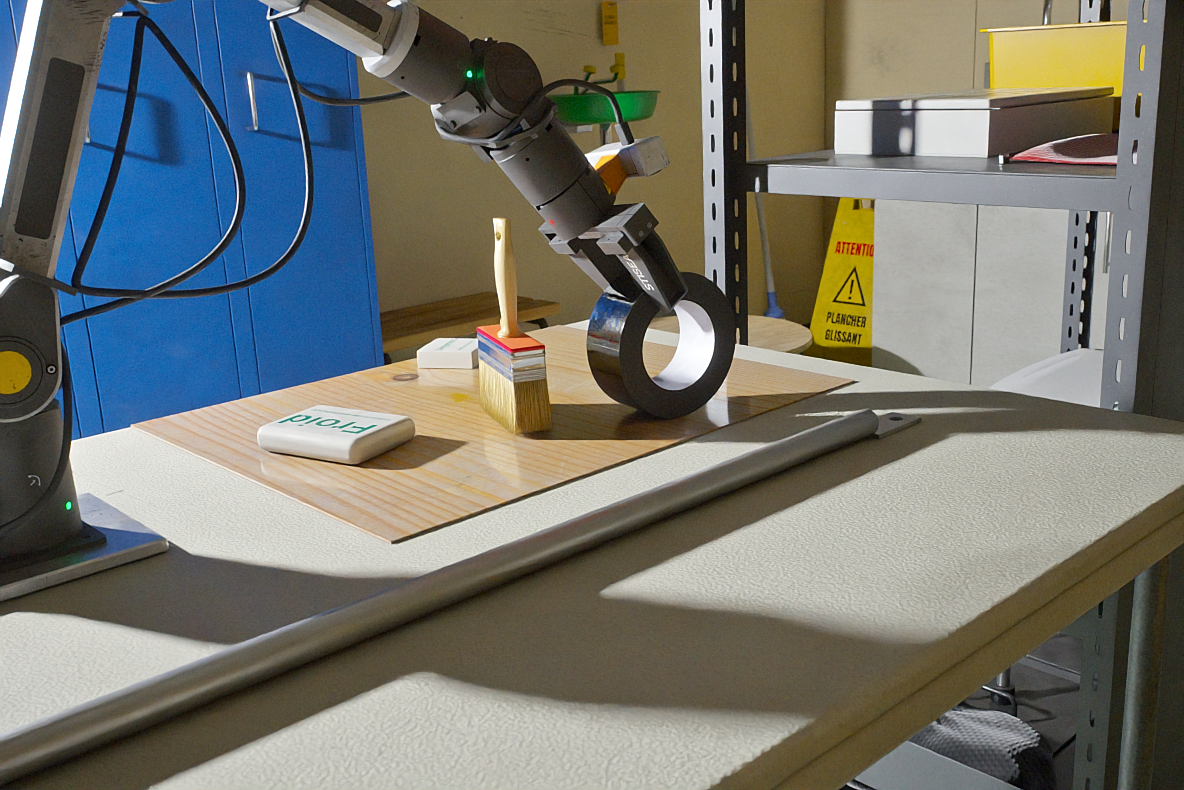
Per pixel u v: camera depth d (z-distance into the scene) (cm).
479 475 90.0
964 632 63.2
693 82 373.4
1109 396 106.6
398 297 311.6
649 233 91.6
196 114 217.1
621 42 350.1
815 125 418.7
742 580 70.3
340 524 82.0
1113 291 104.3
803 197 420.8
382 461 94.3
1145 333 104.3
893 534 76.0
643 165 94.2
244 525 82.6
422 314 301.7
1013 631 66.9
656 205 371.2
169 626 67.7
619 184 97.0
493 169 325.8
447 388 115.2
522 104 90.1
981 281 323.7
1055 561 70.9
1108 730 113.7
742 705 56.7
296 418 99.2
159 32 74.0
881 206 341.6
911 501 81.4
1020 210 311.2
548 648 63.1
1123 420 96.7
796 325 322.4
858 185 126.0
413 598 66.0
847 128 141.7
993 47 165.4
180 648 65.0
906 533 76.0
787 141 409.7
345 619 63.4
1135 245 102.1
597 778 51.4
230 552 78.0
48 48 71.6
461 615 67.4
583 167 93.8
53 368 73.2
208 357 226.5
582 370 119.7
